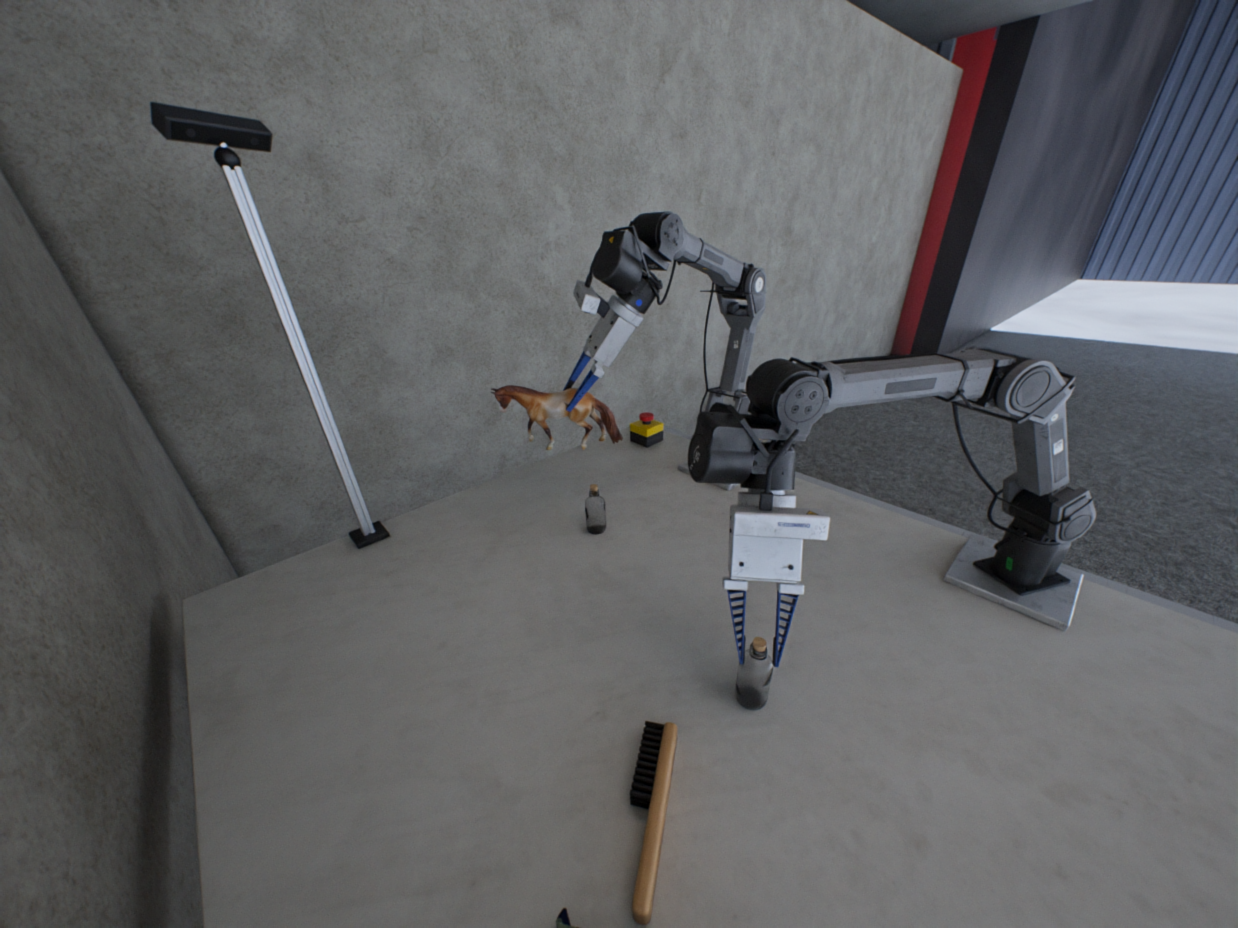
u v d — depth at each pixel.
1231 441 3.038
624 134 2.069
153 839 0.485
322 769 0.504
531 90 1.742
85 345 1.066
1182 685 0.556
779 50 2.528
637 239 0.649
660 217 0.667
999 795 0.457
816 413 0.454
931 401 3.914
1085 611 0.666
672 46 2.079
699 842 0.431
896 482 2.715
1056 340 5.678
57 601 0.509
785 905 0.389
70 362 0.910
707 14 2.144
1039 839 0.424
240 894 0.409
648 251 0.677
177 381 1.361
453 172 1.661
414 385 1.828
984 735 0.511
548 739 0.525
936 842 0.425
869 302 4.468
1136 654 0.598
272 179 1.349
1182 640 0.615
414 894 0.404
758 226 2.930
